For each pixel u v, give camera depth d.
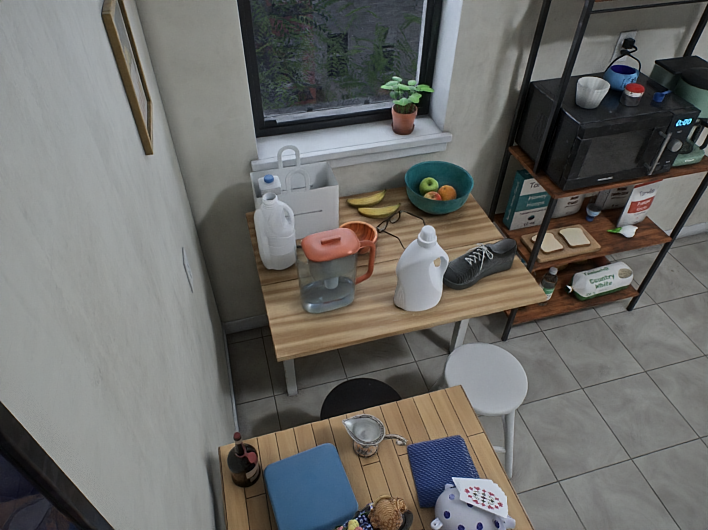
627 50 1.988
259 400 2.231
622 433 2.136
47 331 0.398
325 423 1.187
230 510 1.048
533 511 1.910
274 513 0.989
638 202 2.220
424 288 1.556
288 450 1.140
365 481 1.092
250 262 2.223
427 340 2.470
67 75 0.596
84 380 0.459
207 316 1.781
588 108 1.765
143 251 0.848
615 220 2.352
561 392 2.272
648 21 1.953
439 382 2.052
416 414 1.205
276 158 1.891
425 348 2.436
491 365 1.842
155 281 0.905
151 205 1.023
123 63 0.940
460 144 2.102
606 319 2.574
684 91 1.851
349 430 1.094
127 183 0.824
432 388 2.126
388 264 1.779
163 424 0.748
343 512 0.987
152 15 1.473
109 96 0.816
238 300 2.362
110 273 0.615
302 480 1.030
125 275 0.689
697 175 2.678
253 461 1.041
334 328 1.576
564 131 1.780
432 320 1.602
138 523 0.538
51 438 0.370
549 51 1.920
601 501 1.939
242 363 2.367
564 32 1.883
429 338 2.479
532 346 2.451
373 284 1.710
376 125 2.070
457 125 2.033
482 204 2.379
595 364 2.380
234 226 2.066
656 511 1.915
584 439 2.115
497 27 1.795
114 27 0.897
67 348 0.433
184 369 1.043
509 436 1.850
